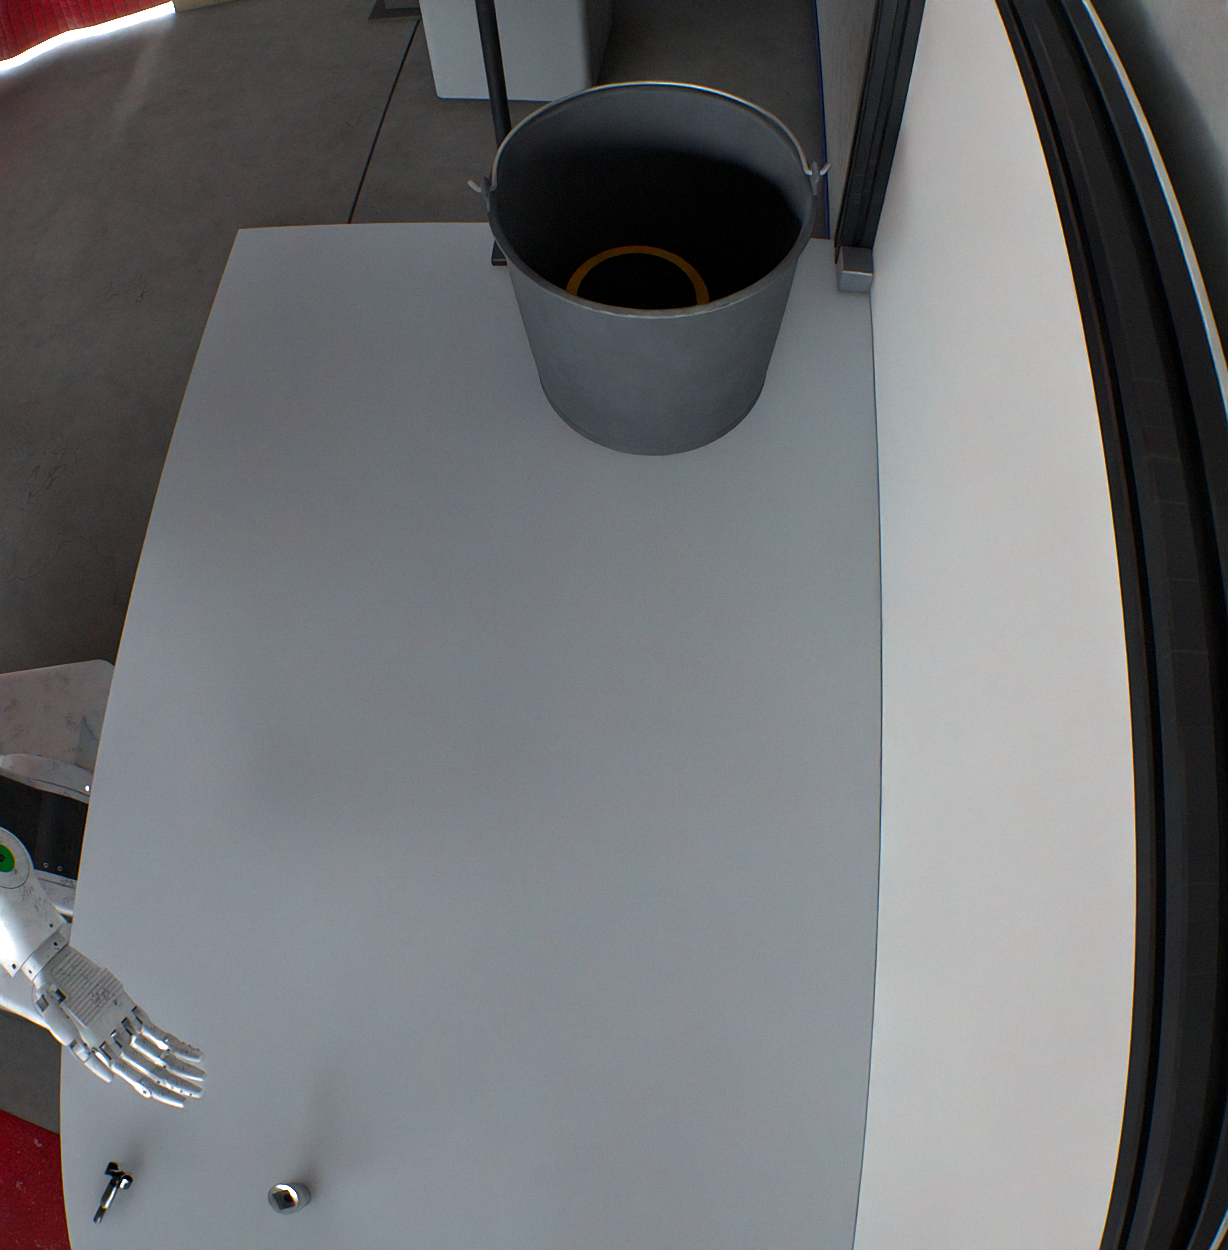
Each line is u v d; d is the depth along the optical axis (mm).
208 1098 916
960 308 781
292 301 1232
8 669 1885
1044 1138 466
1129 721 442
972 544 736
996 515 678
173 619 1091
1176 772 310
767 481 1126
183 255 2225
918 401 934
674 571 1093
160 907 984
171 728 1049
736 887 981
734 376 1027
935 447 862
